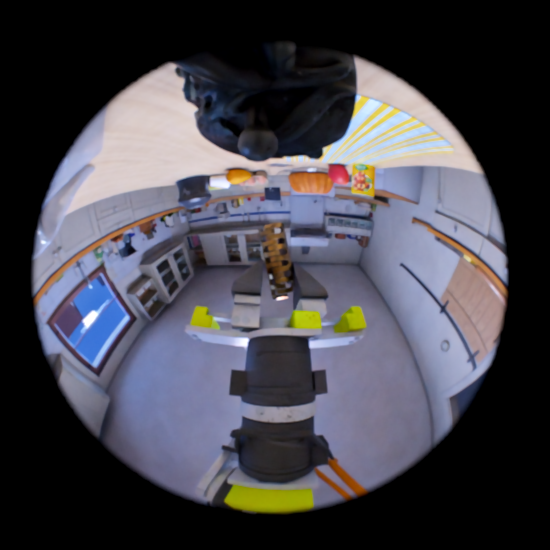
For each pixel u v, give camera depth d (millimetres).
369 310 1664
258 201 2286
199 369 1147
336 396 869
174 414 690
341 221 2194
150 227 1266
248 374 84
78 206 86
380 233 1845
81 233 379
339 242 2528
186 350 1323
